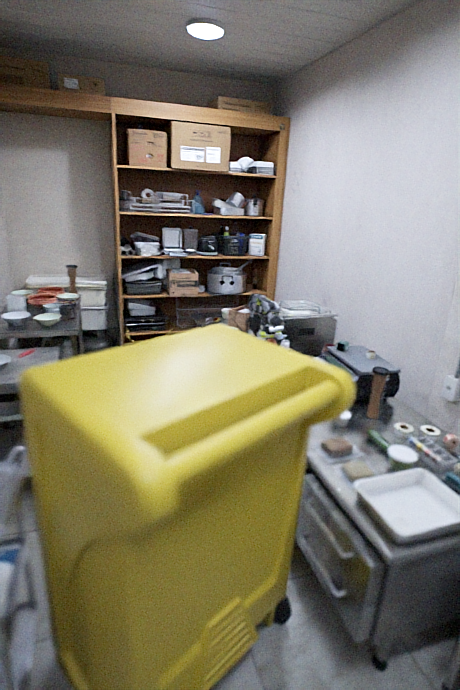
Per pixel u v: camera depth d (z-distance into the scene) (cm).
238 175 393.5
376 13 248.5
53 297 325.5
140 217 417.2
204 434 109.0
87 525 110.6
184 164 365.6
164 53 338.3
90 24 286.5
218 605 141.6
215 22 269.3
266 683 163.3
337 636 182.3
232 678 164.4
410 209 247.0
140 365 128.3
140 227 420.4
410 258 249.3
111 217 410.4
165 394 111.4
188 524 115.7
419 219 240.7
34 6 262.5
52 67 356.1
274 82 406.8
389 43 255.8
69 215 398.6
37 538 225.4
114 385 114.6
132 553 99.6
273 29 279.5
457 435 211.4
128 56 350.2
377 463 187.6
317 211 348.9
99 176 395.1
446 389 210.8
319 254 349.8
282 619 180.4
